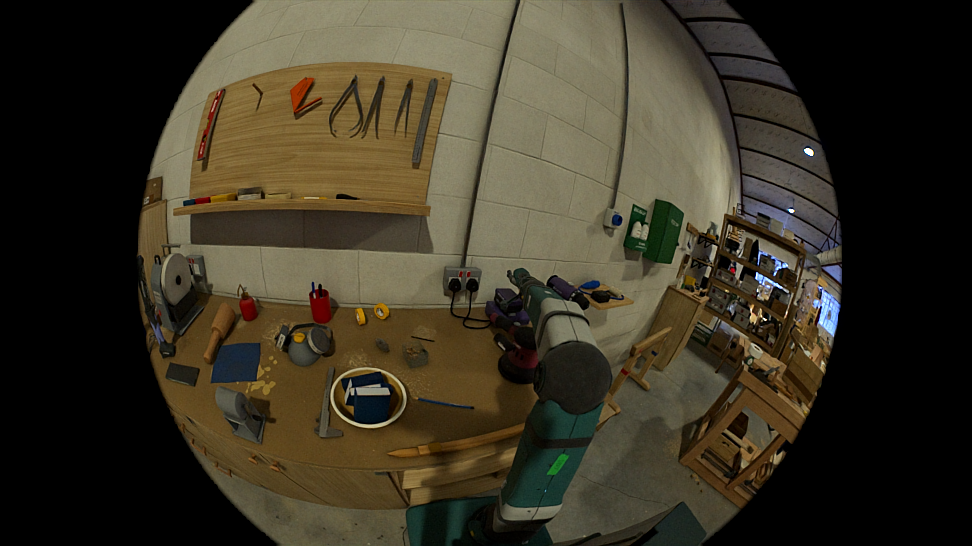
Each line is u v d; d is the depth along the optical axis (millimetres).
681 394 1492
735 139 2748
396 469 300
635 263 1484
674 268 1936
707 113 1538
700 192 1810
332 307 752
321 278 709
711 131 1689
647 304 1854
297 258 643
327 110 502
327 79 447
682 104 1224
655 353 1625
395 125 614
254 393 268
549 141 887
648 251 1438
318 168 568
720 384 1485
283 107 408
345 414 352
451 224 856
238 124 317
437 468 594
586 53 767
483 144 772
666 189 1401
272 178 491
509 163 858
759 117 1400
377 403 353
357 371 451
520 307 882
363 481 332
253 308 491
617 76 883
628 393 1608
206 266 401
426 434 395
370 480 339
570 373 216
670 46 940
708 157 1757
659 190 1356
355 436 327
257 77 270
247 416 173
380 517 461
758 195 3376
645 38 827
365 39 439
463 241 899
